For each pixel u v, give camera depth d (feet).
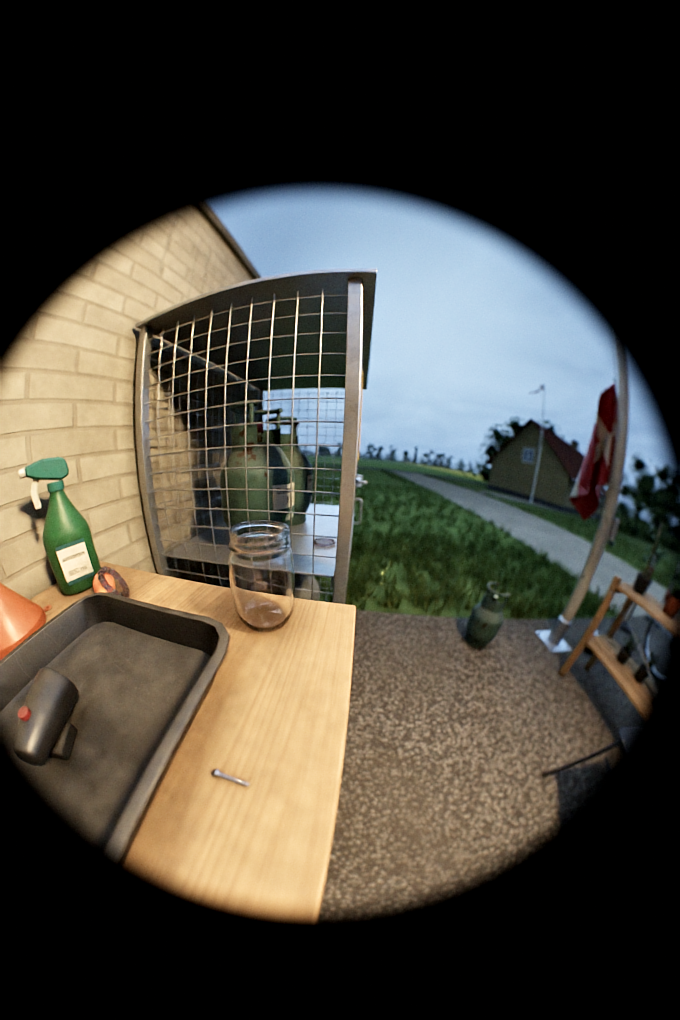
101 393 1.145
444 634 4.792
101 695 0.494
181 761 0.403
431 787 1.924
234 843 0.244
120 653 0.677
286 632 0.928
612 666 1.901
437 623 5.169
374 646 4.545
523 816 1.126
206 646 0.745
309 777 0.417
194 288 1.512
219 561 2.085
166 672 0.653
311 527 3.132
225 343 1.851
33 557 0.873
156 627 0.773
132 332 1.149
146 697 0.544
